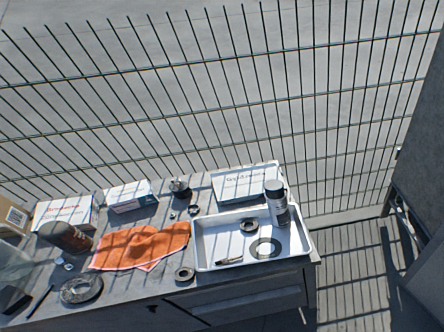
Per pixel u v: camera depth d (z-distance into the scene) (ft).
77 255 3.590
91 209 3.788
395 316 5.942
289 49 3.497
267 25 12.552
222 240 3.670
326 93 4.118
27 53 11.548
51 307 3.249
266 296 4.329
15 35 12.328
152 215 3.894
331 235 6.975
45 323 3.546
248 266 3.484
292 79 10.408
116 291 3.338
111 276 3.437
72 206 3.792
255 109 9.536
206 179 4.219
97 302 3.273
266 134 8.891
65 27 12.655
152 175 8.060
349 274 6.440
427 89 3.892
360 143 8.635
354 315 5.963
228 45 11.704
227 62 11.044
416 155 4.636
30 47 11.791
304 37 11.974
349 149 8.507
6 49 11.728
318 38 11.919
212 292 3.902
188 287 3.353
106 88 10.246
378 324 5.862
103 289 3.353
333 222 7.171
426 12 13.027
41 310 3.232
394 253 6.700
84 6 13.731
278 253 3.550
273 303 4.986
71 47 11.756
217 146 4.517
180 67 10.899
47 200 4.049
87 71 10.826
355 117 9.265
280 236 3.691
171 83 10.362
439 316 5.568
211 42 11.844
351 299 6.141
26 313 3.217
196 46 11.691
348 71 10.635
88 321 3.802
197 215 3.885
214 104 9.699
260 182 4.039
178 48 11.624
